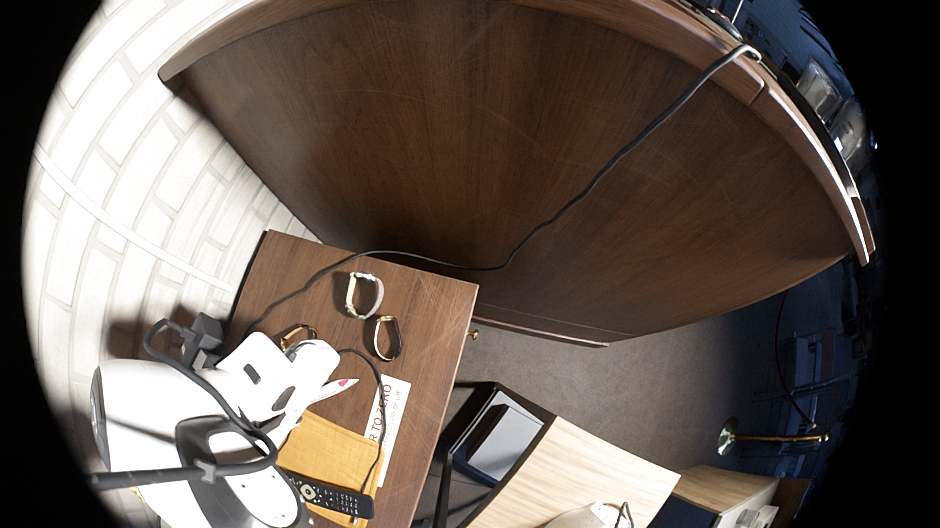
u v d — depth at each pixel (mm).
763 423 800
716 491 440
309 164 379
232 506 56
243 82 219
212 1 157
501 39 153
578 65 153
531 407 542
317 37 168
